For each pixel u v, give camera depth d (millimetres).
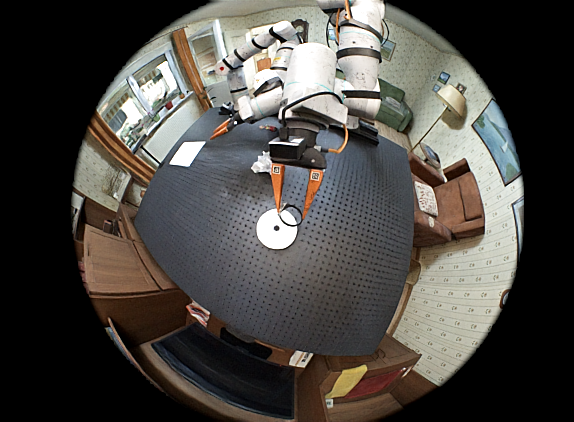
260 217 498
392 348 414
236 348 442
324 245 468
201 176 562
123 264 203
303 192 535
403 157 640
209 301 376
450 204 711
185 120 1423
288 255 455
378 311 373
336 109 164
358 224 495
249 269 434
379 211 514
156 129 986
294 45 249
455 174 644
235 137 650
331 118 171
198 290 387
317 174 237
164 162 618
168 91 728
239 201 519
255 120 402
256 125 684
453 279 476
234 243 463
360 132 634
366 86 172
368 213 510
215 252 448
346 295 406
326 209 517
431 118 1047
